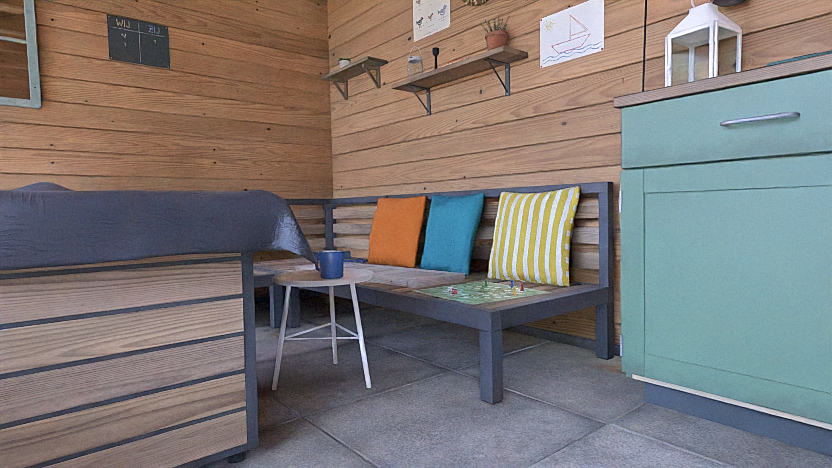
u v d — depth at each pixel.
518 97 2.283
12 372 0.906
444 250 2.366
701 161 1.281
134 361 1.022
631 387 1.620
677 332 1.346
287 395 1.610
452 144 2.629
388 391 1.624
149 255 0.973
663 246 1.364
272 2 3.291
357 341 2.252
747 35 1.591
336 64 3.490
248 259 1.172
